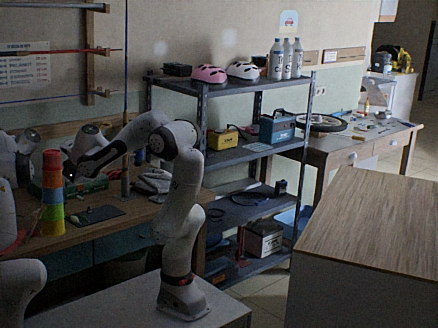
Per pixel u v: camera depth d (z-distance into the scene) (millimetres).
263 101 3829
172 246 2076
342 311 2223
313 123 3777
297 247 2236
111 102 2931
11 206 1606
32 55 2542
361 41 4516
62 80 2692
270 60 3192
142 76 3030
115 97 2941
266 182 3946
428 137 7504
